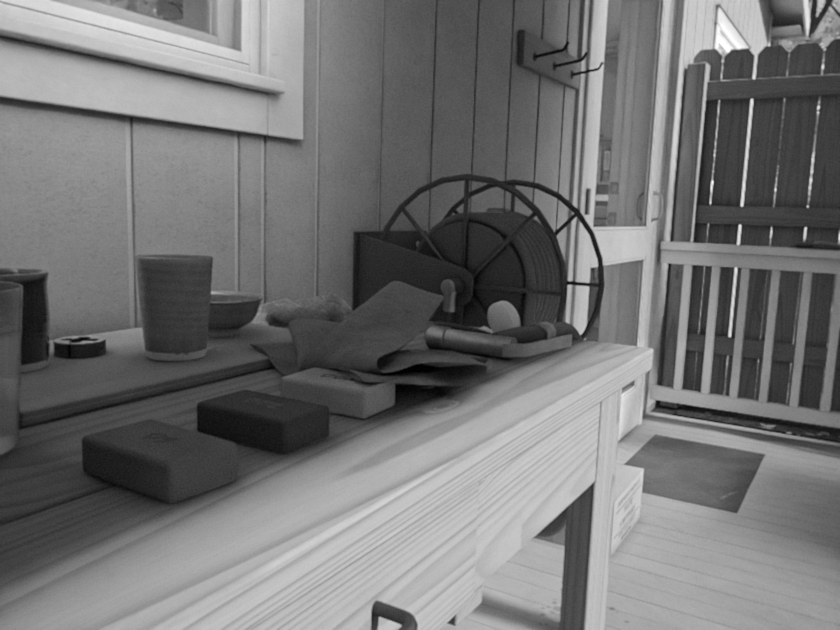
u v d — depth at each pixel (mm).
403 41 1557
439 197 1752
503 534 709
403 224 1630
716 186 3719
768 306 3347
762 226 3633
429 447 564
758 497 2654
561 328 1030
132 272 1050
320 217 1384
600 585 1022
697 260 3480
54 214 936
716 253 3434
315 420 560
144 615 324
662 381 3873
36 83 885
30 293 701
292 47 1253
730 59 3624
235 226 1210
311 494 465
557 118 2326
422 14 1609
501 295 1368
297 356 815
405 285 775
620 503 2192
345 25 1389
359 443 568
